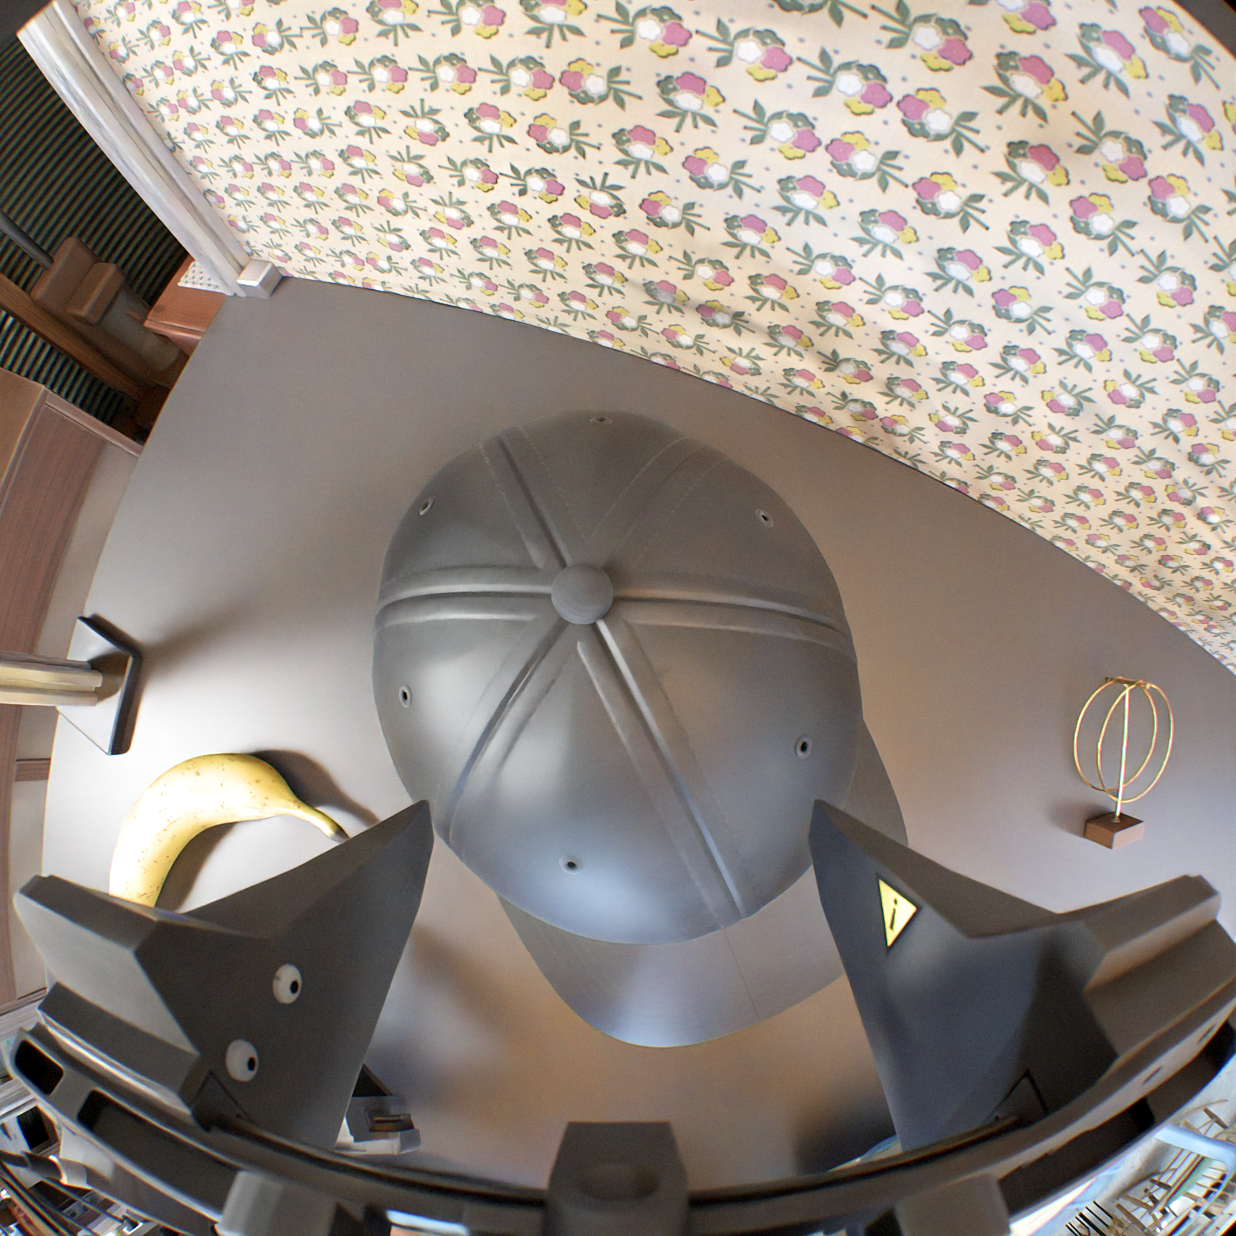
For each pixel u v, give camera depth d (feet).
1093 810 0.829
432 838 0.396
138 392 3.814
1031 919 0.205
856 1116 0.764
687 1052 0.794
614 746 0.489
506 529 0.540
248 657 0.878
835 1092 0.775
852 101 0.344
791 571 0.560
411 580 0.572
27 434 1.567
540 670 0.501
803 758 0.518
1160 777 0.830
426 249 0.796
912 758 0.850
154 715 0.867
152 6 0.223
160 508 0.914
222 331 0.960
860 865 0.307
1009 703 0.858
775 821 0.513
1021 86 0.234
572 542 0.524
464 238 0.746
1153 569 0.759
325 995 0.243
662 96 0.416
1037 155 0.292
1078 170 0.277
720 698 0.495
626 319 0.839
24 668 0.630
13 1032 1.781
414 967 0.816
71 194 2.173
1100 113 0.204
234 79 0.422
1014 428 0.675
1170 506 0.595
